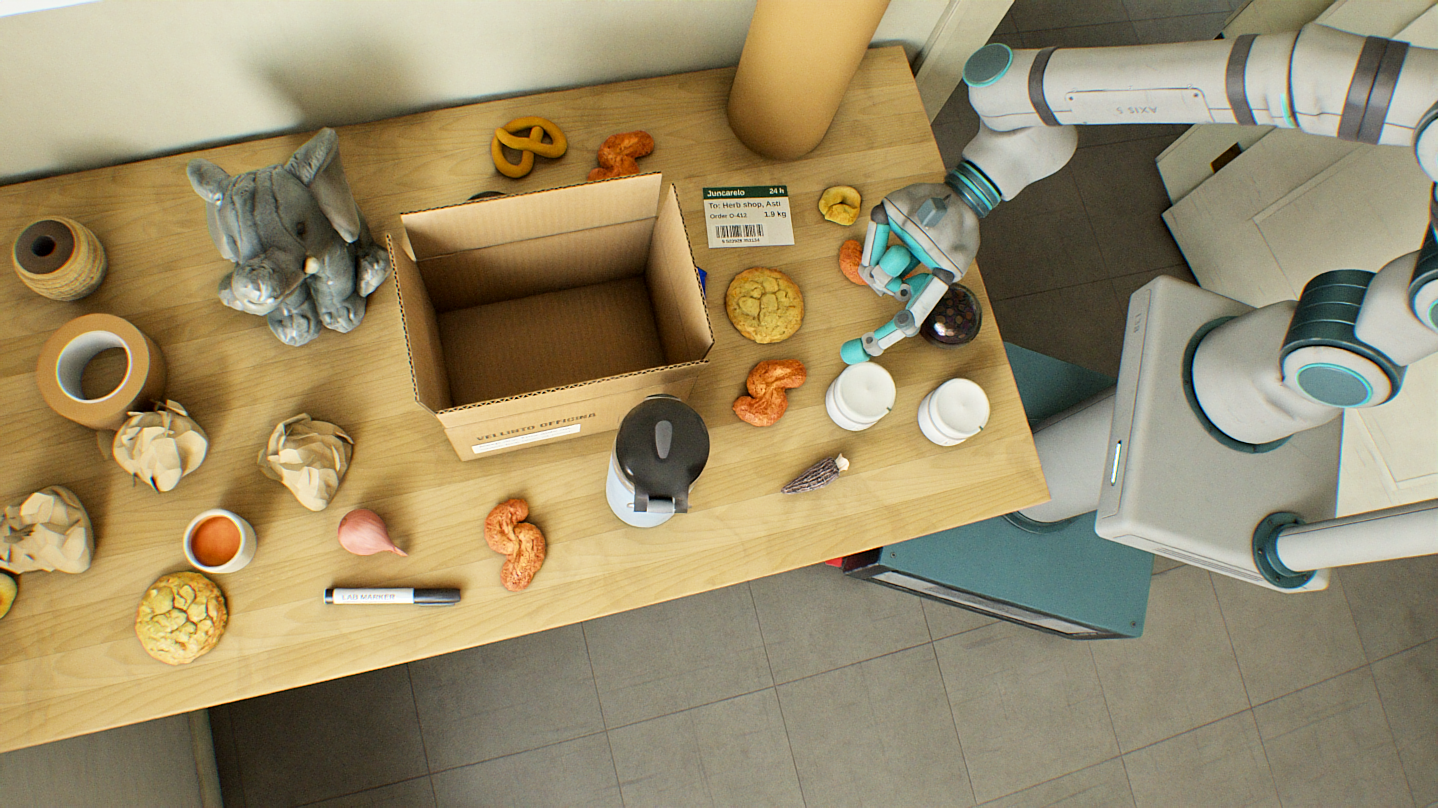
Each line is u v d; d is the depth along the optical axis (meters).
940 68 1.318
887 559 1.650
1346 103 0.714
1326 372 0.948
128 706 0.901
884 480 1.078
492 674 1.788
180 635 0.908
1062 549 1.703
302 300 0.986
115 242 1.015
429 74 1.067
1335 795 1.972
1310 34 0.723
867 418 1.035
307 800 1.680
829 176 1.166
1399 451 1.865
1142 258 2.238
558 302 1.070
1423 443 1.805
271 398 0.999
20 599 0.909
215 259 1.027
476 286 0.999
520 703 1.782
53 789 1.148
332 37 0.960
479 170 1.100
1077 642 1.974
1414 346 0.881
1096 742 1.926
